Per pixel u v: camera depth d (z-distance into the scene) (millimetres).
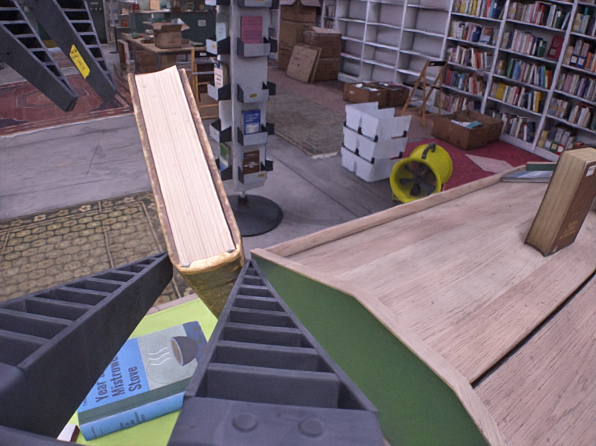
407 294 534
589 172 553
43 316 94
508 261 616
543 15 3662
